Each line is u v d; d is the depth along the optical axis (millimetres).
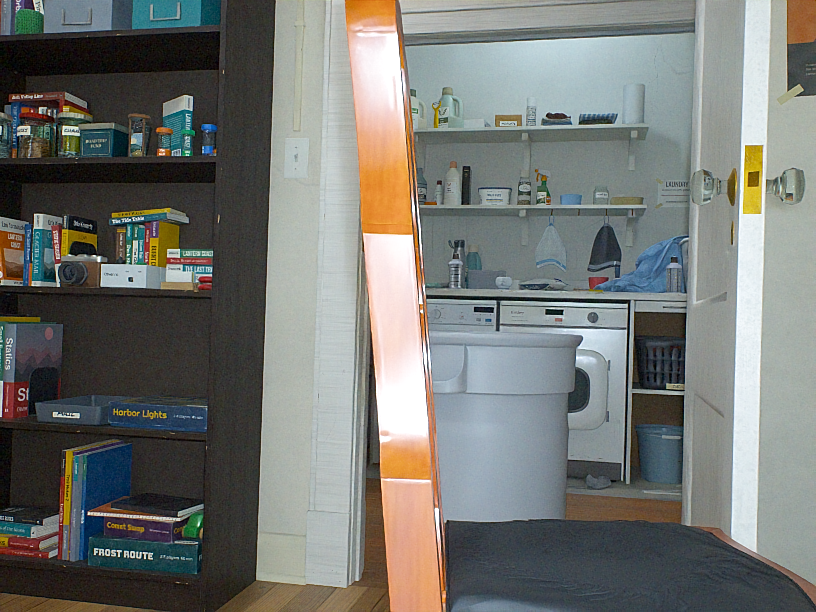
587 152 4502
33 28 2102
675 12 3453
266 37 2190
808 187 1982
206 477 1939
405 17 3709
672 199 4398
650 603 717
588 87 4508
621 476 3756
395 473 666
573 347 2158
